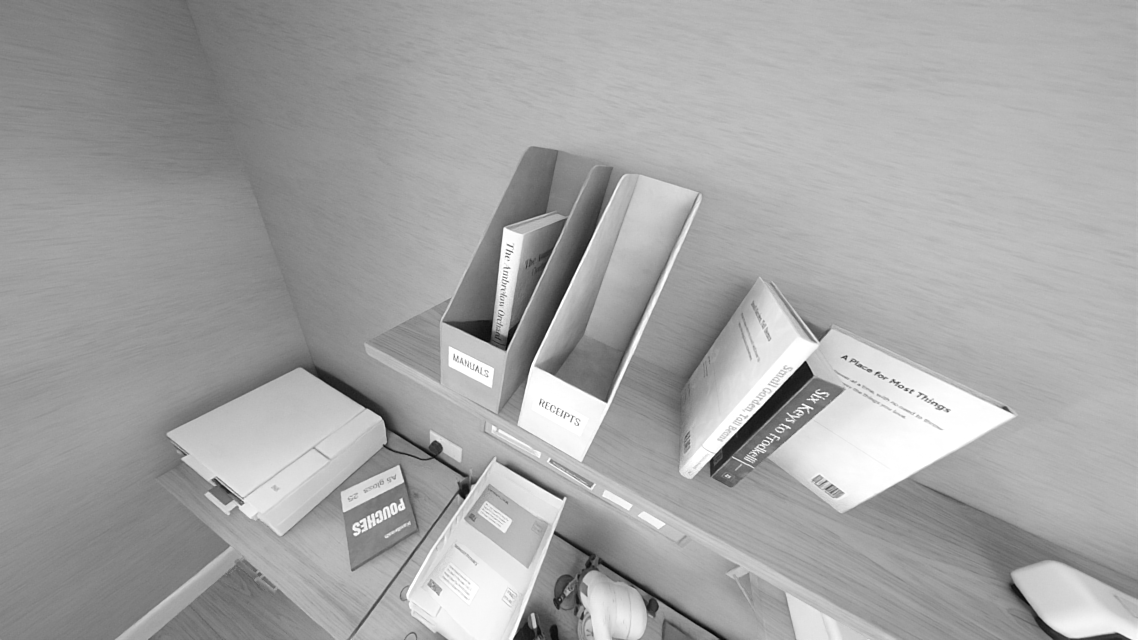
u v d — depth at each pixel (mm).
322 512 874
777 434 305
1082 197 276
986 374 361
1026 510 410
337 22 493
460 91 463
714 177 382
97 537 808
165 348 780
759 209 378
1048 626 307
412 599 639
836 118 316
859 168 325
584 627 797
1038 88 259
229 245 814
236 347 925
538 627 761
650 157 400
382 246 702
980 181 296
